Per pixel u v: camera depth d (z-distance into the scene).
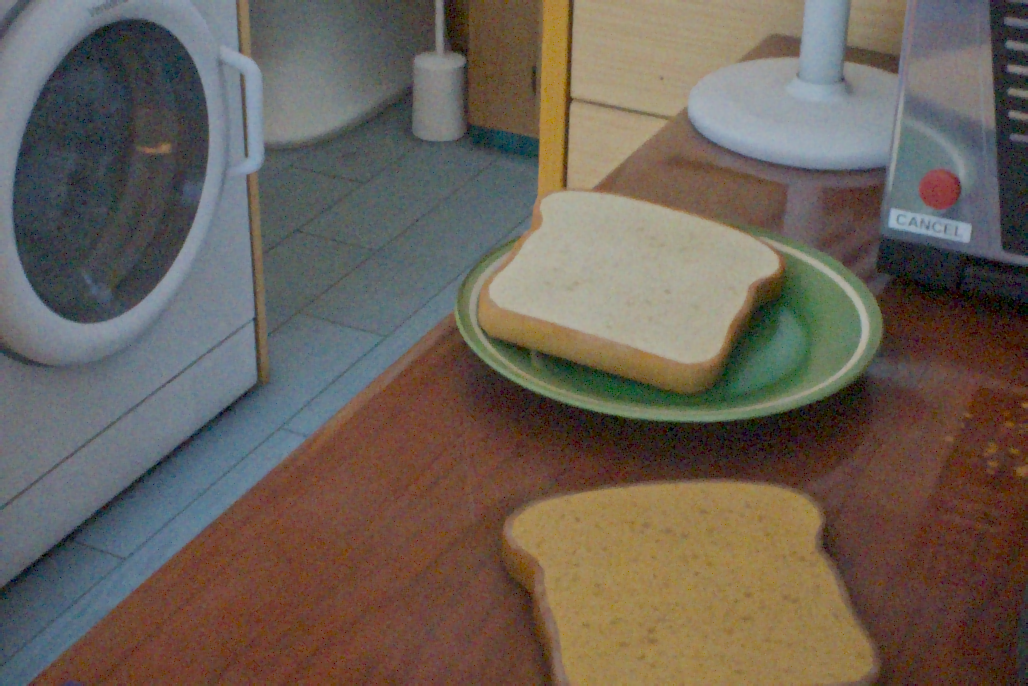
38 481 2.034
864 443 0.665
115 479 2.171
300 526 0.612
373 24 3.245
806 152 0.879
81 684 0.538
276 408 2.396
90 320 1.982
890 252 0.760
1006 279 0.738
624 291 0.709
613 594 0.561
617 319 0.692
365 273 2.742
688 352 0.678
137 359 2.149
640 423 0.674
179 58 2.026
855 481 0.642
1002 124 0.709
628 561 0.576
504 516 0.619
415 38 3.405
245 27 2.194
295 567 0.592
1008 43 0.692
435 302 2.665
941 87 0.716
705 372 0.673
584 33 1.117
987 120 0.712
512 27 3.020
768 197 0.853
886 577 0.593
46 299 1.916
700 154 0.896
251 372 2.401
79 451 2.091
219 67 2.075
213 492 2.221
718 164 0.885
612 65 1.118
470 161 3.119
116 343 2.022
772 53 1.025
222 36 2.146
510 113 3.098
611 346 0.677
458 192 3.006
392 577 0.588
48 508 2.061
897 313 0.754
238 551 0.599
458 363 0.710
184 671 0.545
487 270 0.742
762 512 0.601
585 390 0.672
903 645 0.562
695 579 0.568
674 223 0.757
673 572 0.571
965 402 0.692
